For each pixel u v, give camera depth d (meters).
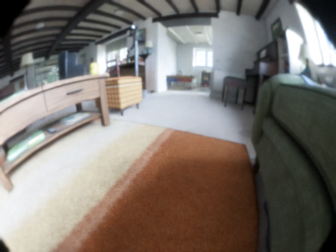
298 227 0.054
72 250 0.160
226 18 1.398
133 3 1.270
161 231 0.277
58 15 0.656
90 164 0.523
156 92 2.964
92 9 0.948
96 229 0.253
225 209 0.325
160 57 2.623
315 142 0.068
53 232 0.181
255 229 0.228
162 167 0.530
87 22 1.456
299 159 0.117
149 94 2.639
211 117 1.192
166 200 0.377
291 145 0.155
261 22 1.029
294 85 0.130
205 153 0.623
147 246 0.231
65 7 0.537
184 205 0.358
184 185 0.437
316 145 0.065
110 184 0.427
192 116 1.198
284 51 0.630
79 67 0.650
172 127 0.942
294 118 0.130
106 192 0.390
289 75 0.213
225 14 1.344
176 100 1.959
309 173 0.080
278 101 0.199
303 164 0.102
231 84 1.484
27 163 0.430
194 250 0.217
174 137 0.780
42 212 0.224
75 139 0.751
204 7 1.365
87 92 0.704
